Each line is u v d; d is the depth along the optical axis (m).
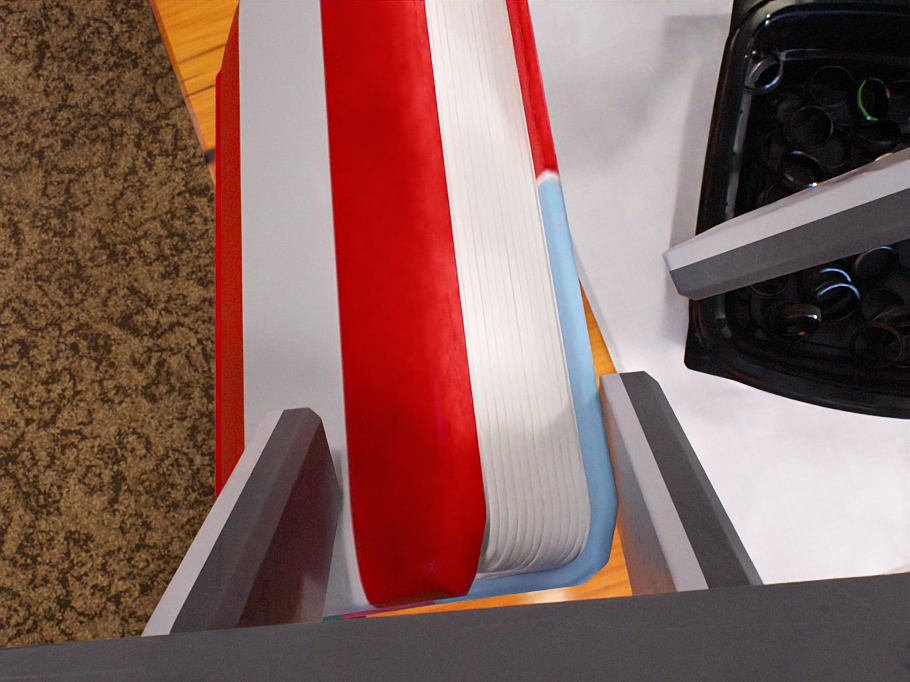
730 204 0.412
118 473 1.213
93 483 1.214
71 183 1.264
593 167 0.439
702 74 0.439
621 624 0.058
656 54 0.442
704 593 0.059
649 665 0.054
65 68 1.284
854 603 0.056
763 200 0.409
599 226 0.435
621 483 0.108
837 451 0.415
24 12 1.299
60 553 1.207
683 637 0.056
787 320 0.419
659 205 0.434
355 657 0.059
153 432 1.215
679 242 0.431
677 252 0.117
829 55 0.415
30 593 1.205
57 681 0.061
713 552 0.078
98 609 1.195
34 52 1.291
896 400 0.367
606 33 0.445
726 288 0.114
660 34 0.443
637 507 0.095
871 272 0.418
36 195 1.266
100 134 1.268
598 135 0.440
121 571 1.198
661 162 0.436
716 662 0.054
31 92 1.284
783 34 0.404
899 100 0.427
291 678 0.058
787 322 0.419
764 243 0.105
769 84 0.401
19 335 1.246
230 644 0.061
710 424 0.421
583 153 0.440
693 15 0.443
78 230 1.255
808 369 0.399
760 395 0.420
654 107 0.439
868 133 0.425
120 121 1.268
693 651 0.055
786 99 0.432
